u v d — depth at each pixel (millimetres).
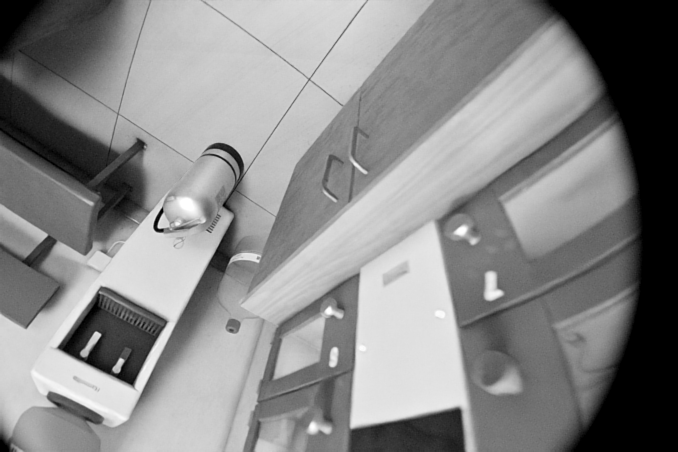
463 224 328
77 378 791
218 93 1116
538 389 204
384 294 435
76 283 1238
